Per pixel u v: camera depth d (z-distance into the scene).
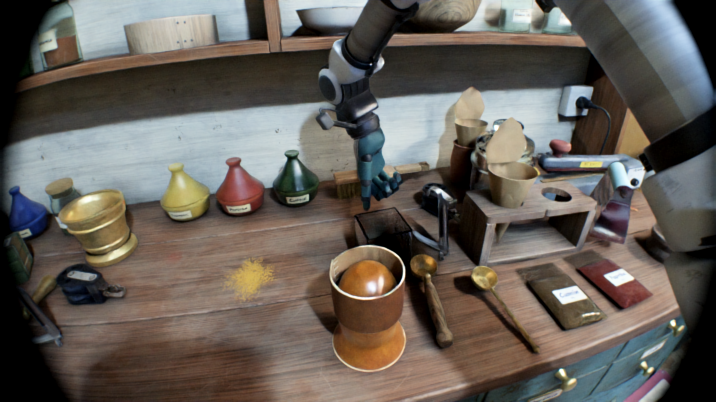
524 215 0.499
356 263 0.380
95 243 0.537
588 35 0.179
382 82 0.754
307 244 0.612
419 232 0.636
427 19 0.549
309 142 0.788
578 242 0.553
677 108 0.139
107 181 0.725
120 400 0.338
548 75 0.830
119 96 0.645
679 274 0.143
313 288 0.511
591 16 0.169
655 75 0.146
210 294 0.502
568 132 0.934
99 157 0.695
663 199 0.148
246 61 0.672
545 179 0.718
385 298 0.333
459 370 0.380
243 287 0.515
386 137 0.823
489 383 0.373
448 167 0.904
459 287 0.504
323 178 0.842
